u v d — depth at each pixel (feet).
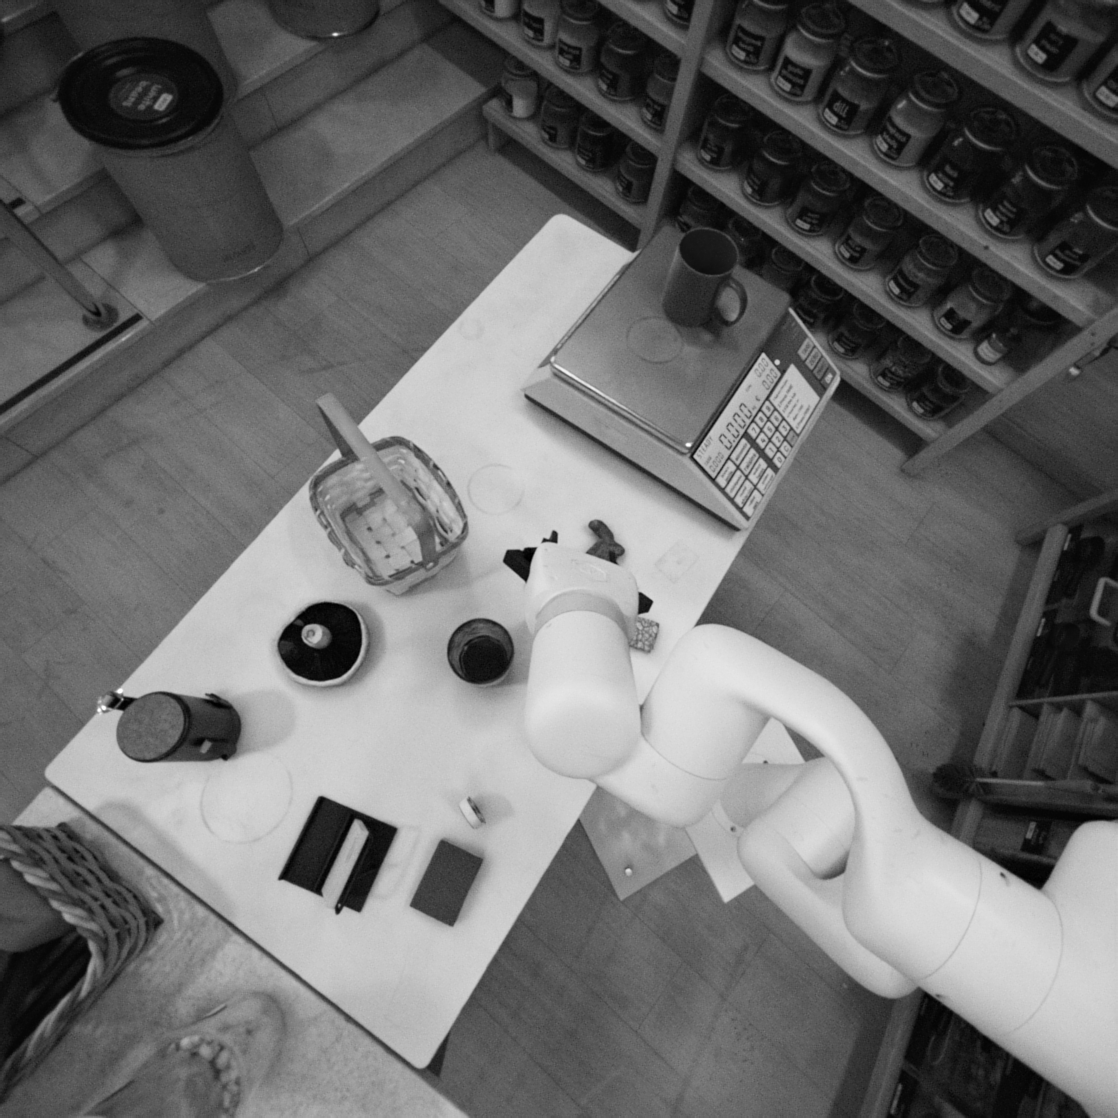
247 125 5.969
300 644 2.539
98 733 2.449
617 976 4.711
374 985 2.268
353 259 6.558
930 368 6.073
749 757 3.026
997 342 4.871
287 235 5.971
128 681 2.518
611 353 2.696
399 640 2.667
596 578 1.758
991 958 1.024
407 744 2.539
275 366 6.077
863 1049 4.705
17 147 5.185
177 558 5.405
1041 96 3.587
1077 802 3.934
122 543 5.404
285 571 2.716
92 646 5.117
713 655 1.191
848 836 1.998
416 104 6.543
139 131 4.410
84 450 5.638
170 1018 2.186
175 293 5.559
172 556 5.407
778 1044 4.665
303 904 2.329
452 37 6.911
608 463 3.019
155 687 2.520
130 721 2.067
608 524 2.919
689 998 4.707
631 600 1.721
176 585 5.332
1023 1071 3.443
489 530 2.858
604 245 3.443
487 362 3.137
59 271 4.839
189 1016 2.192
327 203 6.084
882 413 6.541
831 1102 4.582
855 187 5.323
